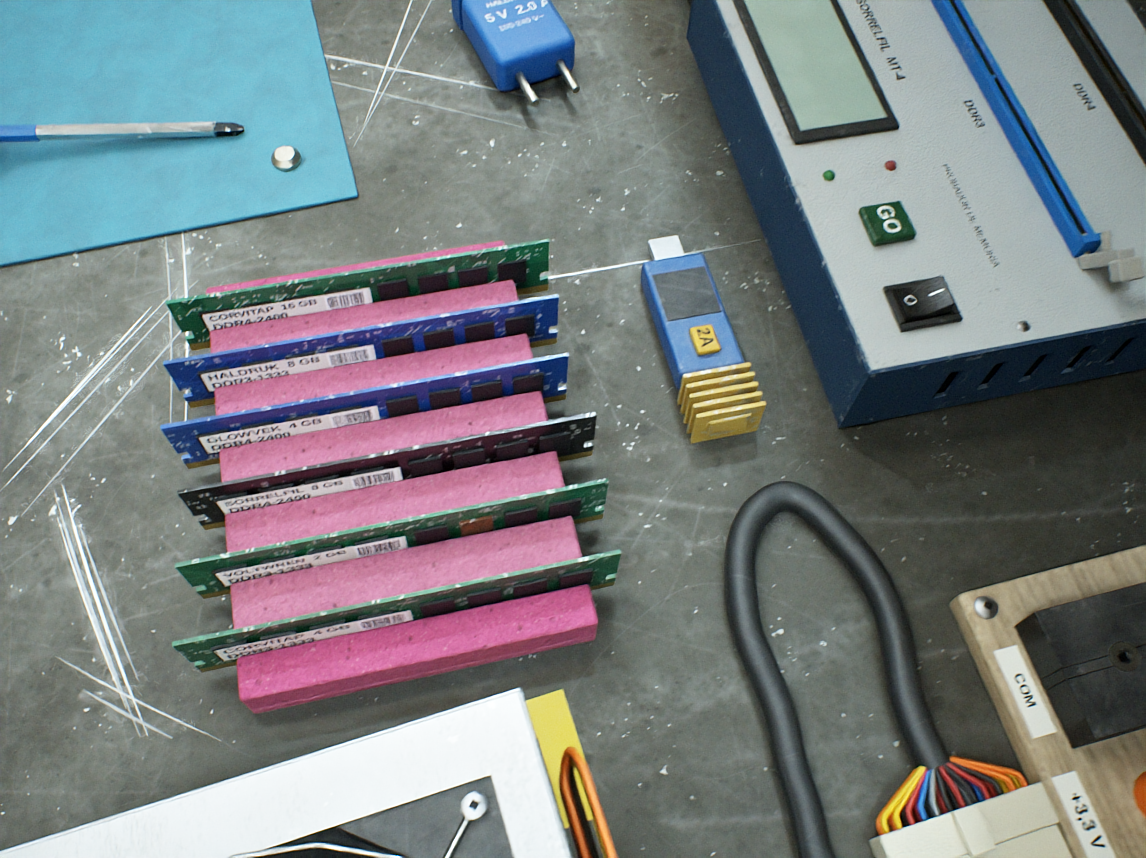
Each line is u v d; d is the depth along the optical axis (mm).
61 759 312
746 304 399
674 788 315
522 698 240
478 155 429
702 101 447
